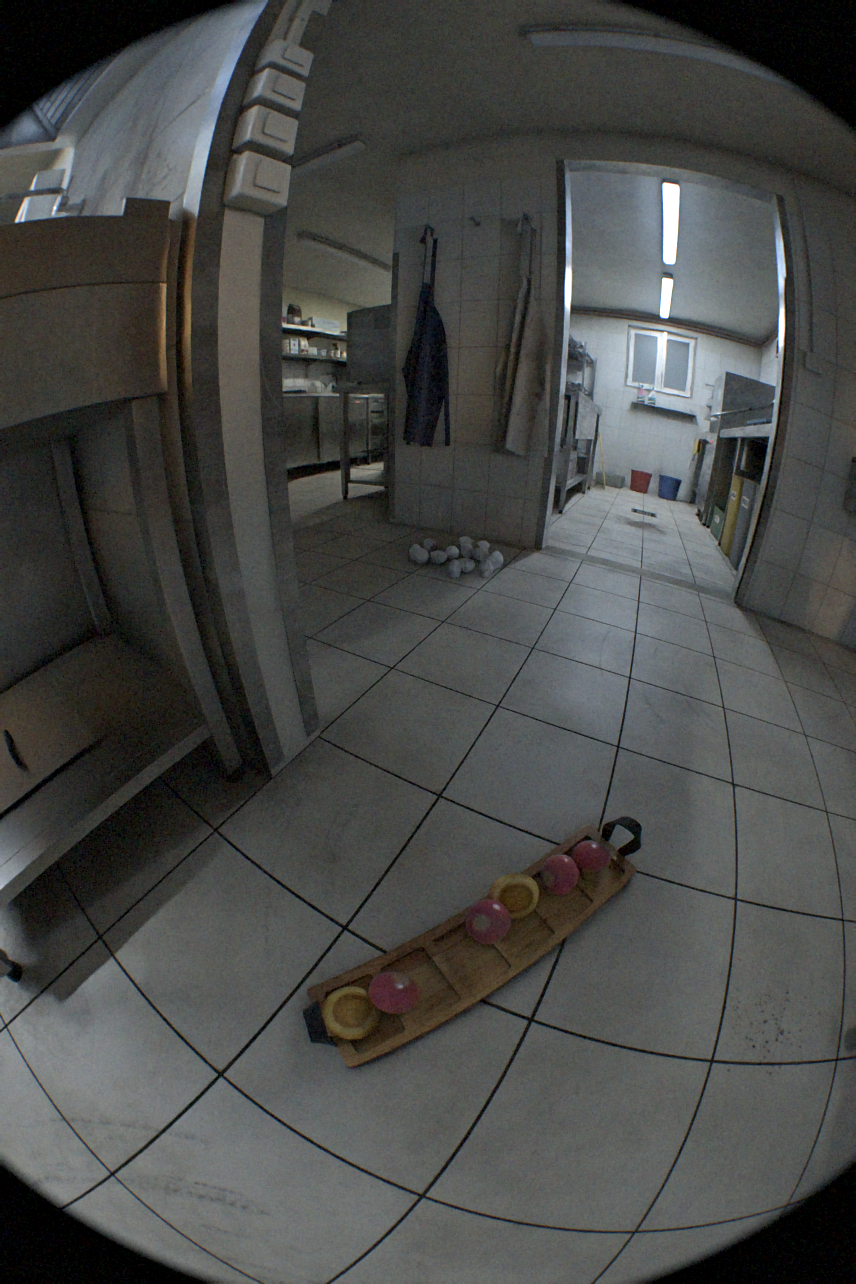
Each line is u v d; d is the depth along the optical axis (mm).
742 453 2078
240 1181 130
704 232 1254
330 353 4099
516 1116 255
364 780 744
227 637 566
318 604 1372
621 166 775
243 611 570
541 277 1286
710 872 538
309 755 790
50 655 742
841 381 817
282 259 377
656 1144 169
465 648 1156
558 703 954
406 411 1855
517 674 1054
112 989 325
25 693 618
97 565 816
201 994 367
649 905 508
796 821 588
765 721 872
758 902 463
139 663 747
